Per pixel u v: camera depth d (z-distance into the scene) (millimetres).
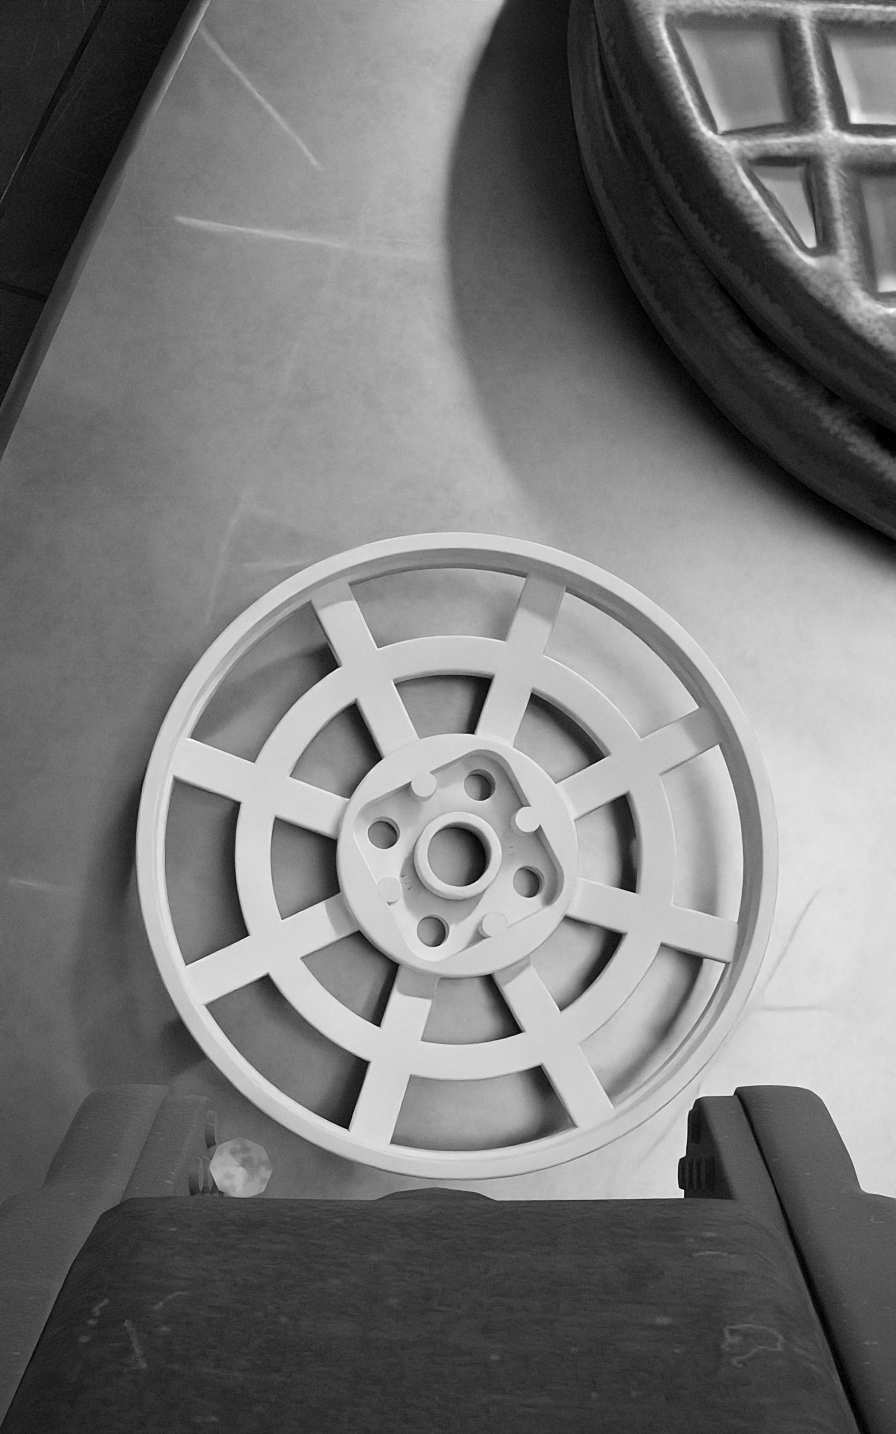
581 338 262
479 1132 236
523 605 241
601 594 241
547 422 259
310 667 247
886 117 234
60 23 1205
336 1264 52
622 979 234
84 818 239
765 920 230
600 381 261
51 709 242
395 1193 60
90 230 260
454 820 235
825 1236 103
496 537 237
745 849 238
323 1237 54
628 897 238
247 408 254
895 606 259
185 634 246
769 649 255
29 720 241
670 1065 229
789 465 255
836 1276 98
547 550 238
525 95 270
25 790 239
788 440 248
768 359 243
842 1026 245
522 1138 236
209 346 255
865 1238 102
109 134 1190
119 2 1214
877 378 229
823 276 226
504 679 242
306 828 237
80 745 241
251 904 231
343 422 255
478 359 260
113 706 243
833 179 229
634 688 252
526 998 234
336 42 269
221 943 238
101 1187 111
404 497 254
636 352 263
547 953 242
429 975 233
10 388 255
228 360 255
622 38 235
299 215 261
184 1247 53
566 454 258
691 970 244
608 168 252
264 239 260
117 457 250
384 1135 224
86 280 256
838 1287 96
